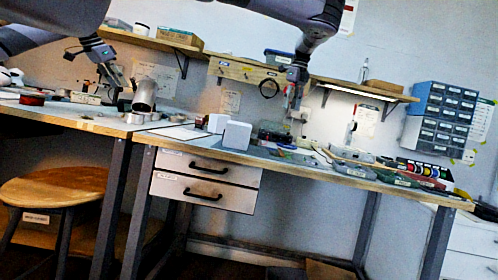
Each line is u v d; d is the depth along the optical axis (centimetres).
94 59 70.9
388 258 111.6
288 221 131.2
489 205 122.1
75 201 63.9
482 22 128.9
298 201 130.8
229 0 37.9
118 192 69.6
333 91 128.2
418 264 91.6
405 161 121.7
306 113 126.7
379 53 128.0
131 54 123.7
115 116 84.3
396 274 103.3
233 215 130.0
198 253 129.2
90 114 77.5
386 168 93.5
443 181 111.5
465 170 133.0
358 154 96.3
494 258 90.7
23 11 27.1
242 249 131.2
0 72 92.7
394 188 68.1
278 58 108.5
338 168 71.7
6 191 60.6
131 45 123.4
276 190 130.0
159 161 68.8
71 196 64.9
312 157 88.2
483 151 132.8
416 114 120.8
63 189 67.9
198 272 115.6
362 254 125.3
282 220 131.0
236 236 130.7
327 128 129.2
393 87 111.1
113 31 101.6
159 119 97.5
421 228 94.2
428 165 122.7
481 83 130.7
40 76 122.7
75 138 125.0
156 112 95.8
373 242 128.0
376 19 126.9
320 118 128.7
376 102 129.3
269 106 127.5
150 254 120.7
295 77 72.3
